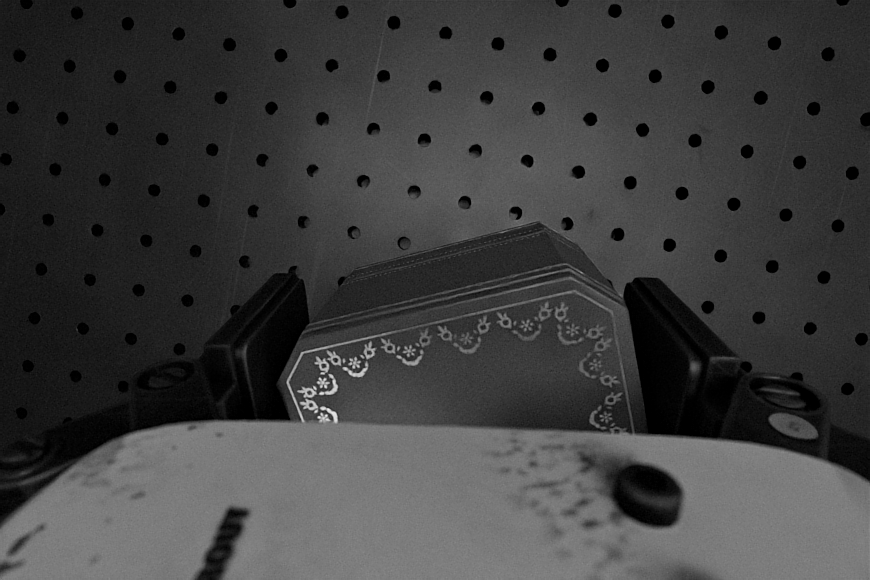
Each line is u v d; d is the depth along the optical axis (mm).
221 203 234
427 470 51
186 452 56
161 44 229
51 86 232
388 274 128
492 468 52
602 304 91
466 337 96
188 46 229
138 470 53
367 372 101
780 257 229
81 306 240
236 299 237
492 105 227
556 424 100
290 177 232
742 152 233
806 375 233
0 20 230
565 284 90
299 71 228
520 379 97
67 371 243
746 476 51
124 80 239
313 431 59
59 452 74
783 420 70
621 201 229
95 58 231
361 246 234
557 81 226
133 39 229
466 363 97
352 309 108
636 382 95
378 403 103
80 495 50
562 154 228
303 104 230
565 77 225
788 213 230
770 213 227
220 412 87
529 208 230
